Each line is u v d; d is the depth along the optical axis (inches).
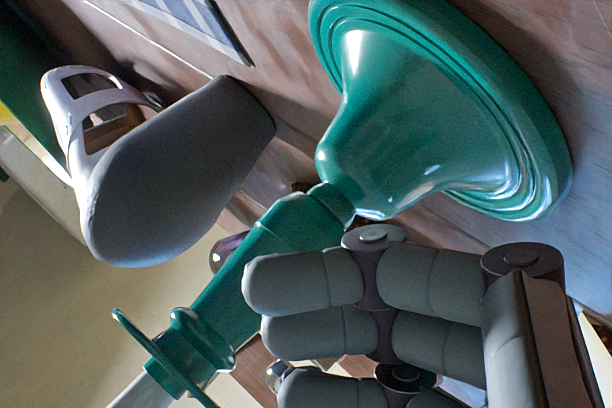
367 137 10.20
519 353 5.27
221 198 17.02
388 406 7.63
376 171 10.15
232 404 78.44
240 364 48.89
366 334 7.59
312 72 13.86
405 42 9.86
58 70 23.81
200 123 16.71
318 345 7.58
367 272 7.12
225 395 79.19
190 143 16.51
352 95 10.59
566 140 9.65
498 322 5.76
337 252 7.19
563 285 6.37
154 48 20.23
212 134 16.69
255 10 13.65
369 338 7.60
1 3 29.43
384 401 7.62
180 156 16.39
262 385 48.04
